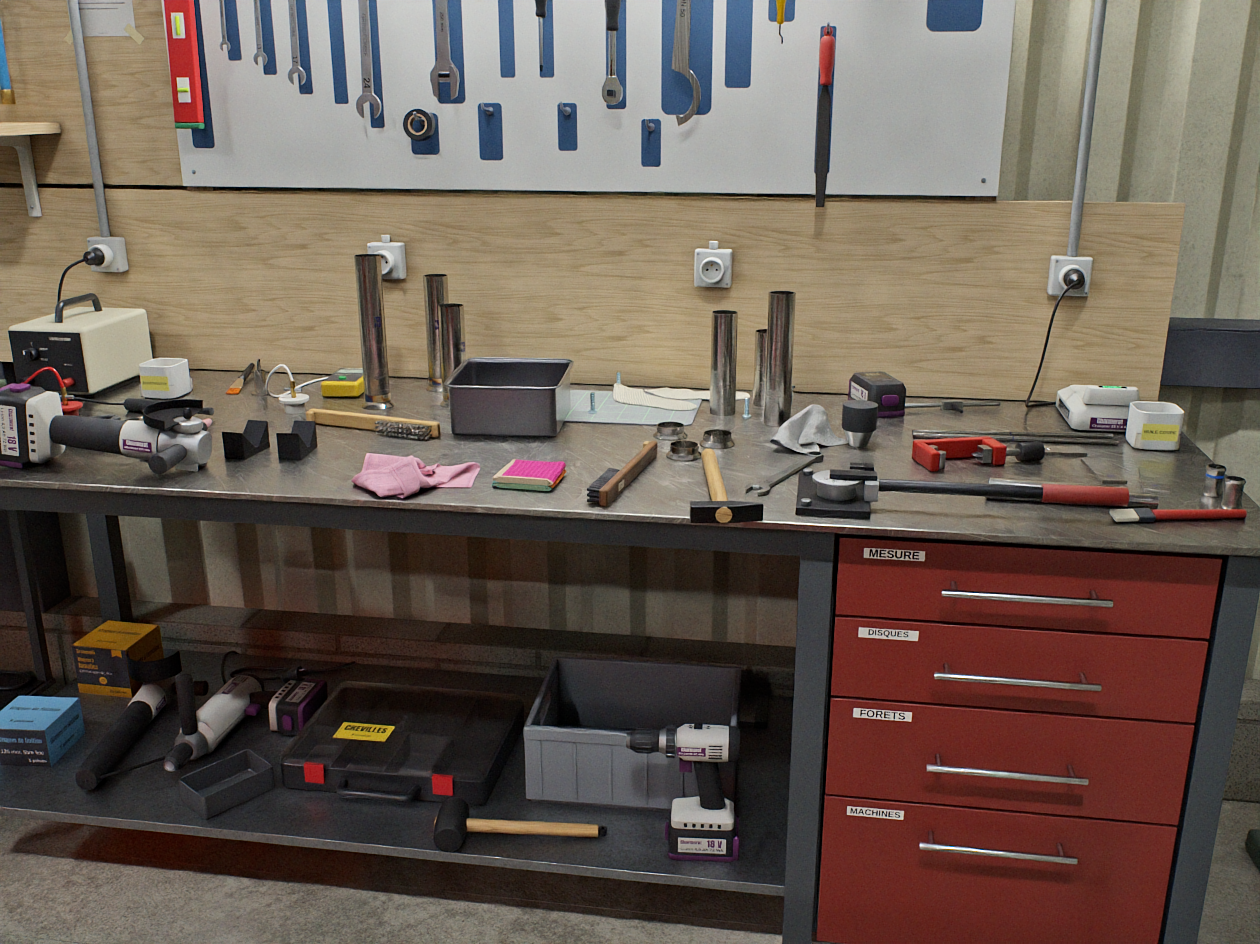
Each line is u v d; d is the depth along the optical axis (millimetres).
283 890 2315
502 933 2197
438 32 2301
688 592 2785
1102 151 2344
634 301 2461
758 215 2366
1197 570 1695
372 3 2340
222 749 2457
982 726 1824
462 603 2891
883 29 2205
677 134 2324
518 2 2295
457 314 2295
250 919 2234
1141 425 2055
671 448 2018
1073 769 1809
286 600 2969
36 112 2543
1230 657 1727
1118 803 1828
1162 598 1716
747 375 2471
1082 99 2321
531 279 2481
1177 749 1785
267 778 2298
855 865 1938
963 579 1756
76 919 2234
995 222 2298
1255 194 2359
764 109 2283
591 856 2112
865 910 1961
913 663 1810
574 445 2097
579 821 2213
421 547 2907
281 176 2480
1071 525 1708
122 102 2505
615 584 2809
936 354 2395
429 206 2468
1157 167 2368
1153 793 1813
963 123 2234
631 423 2226
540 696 2326
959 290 2348
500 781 2342
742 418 2270
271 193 2514
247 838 2186
